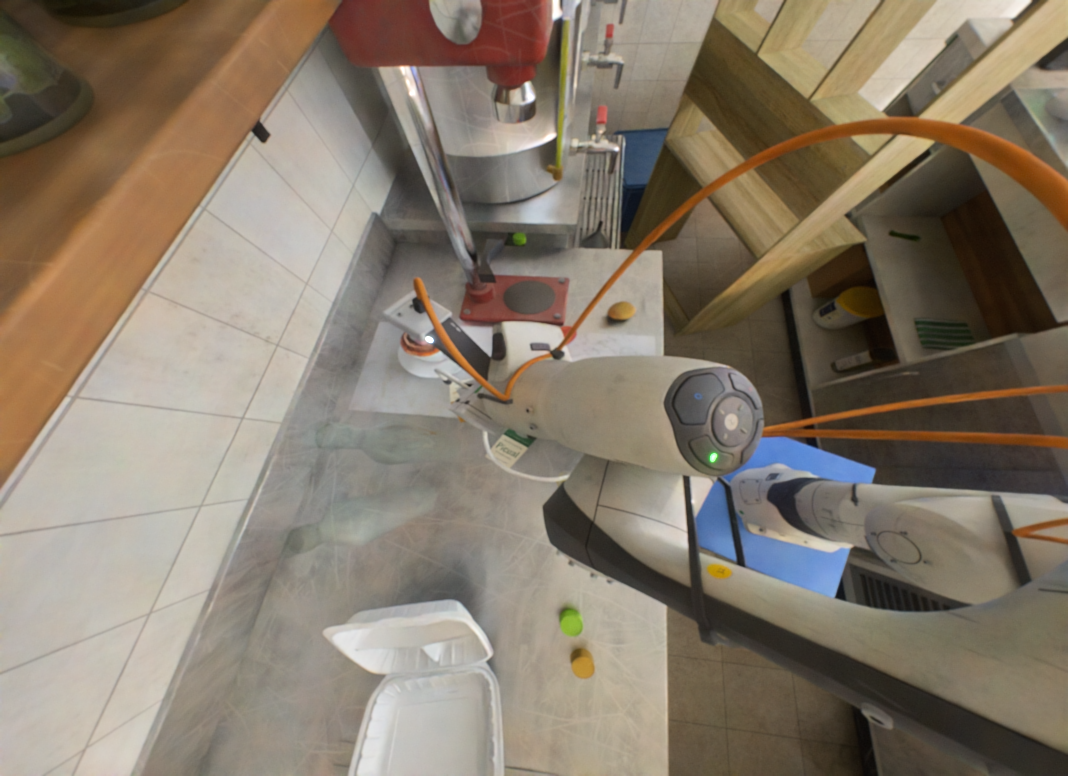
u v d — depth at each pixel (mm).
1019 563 203
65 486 259
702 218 1827
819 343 1386
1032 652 74
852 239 959
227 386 379
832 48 1421
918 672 84
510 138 499
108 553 291
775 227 990
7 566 235
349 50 224
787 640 105
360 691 414
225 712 413
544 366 213
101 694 298
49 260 97
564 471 502
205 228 336
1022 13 840
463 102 444
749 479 552
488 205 627
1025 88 778
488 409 249
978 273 1036
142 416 303
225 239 357
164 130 119
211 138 134
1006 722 73
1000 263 986
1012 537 208
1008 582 206
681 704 1062
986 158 80
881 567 953
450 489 501
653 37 1435
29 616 249
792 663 103
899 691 85
